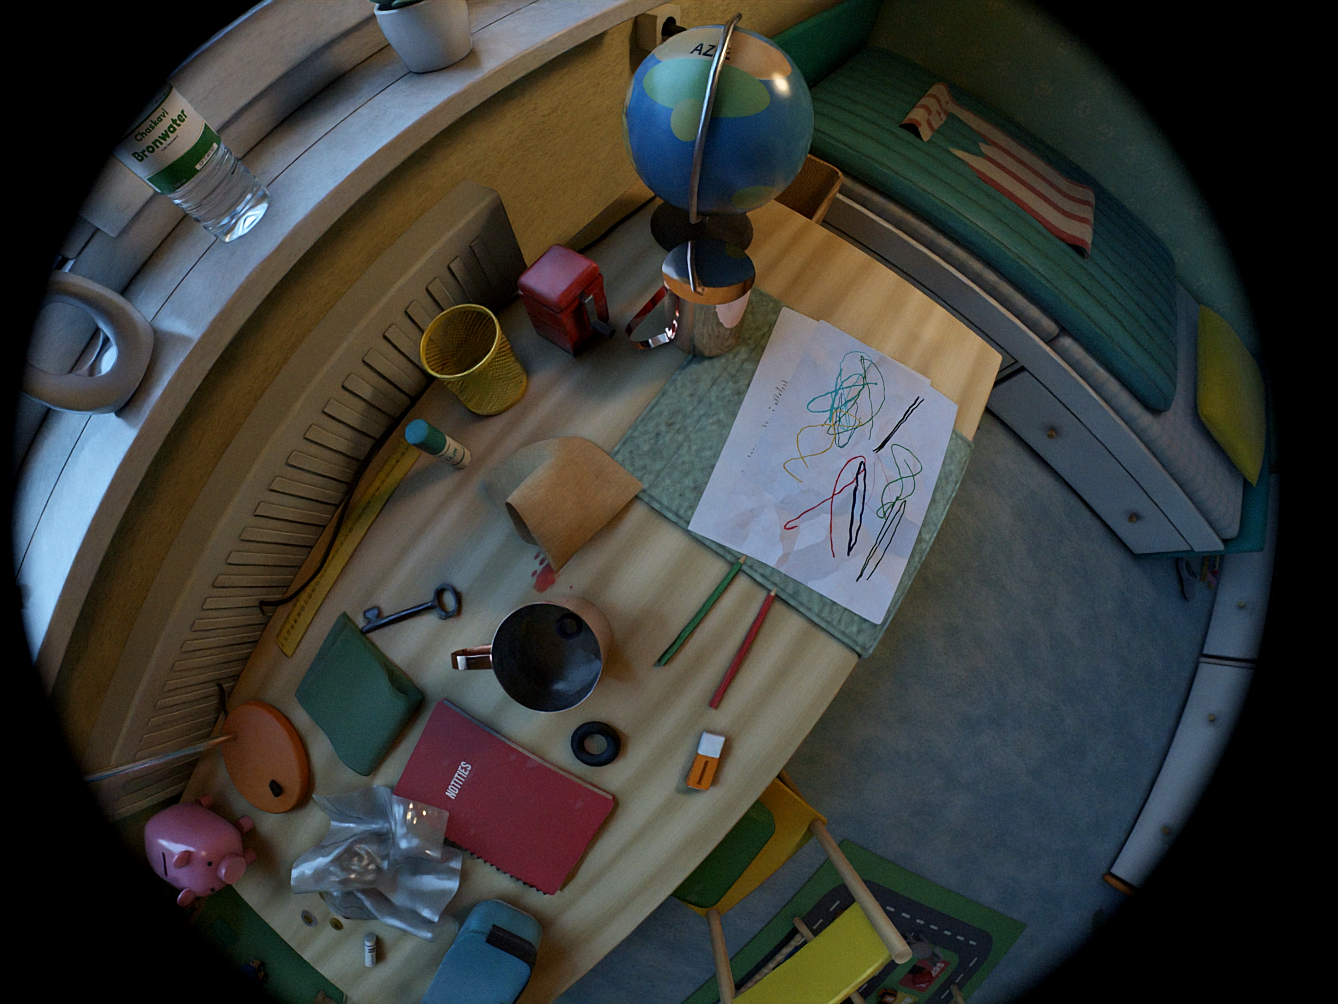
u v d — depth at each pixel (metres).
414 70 0.260
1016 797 0.864
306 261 0.323
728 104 0.257
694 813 0.355
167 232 0.235
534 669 0.375
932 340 0.452
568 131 0.489
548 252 0.358
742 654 0.380
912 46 0.873
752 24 0.573
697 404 0.430
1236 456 0.622
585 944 0.322
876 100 0.793
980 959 0.741
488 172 0.440
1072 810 0.838
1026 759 0.887
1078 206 0.720
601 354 0.446
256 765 0.333
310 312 0.365
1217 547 0.688
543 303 0.359
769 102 0.256
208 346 0.221
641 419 0.427
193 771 0.347
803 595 0.393
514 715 0.376
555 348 0.448
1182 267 0.785
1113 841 0.797
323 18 0.208
